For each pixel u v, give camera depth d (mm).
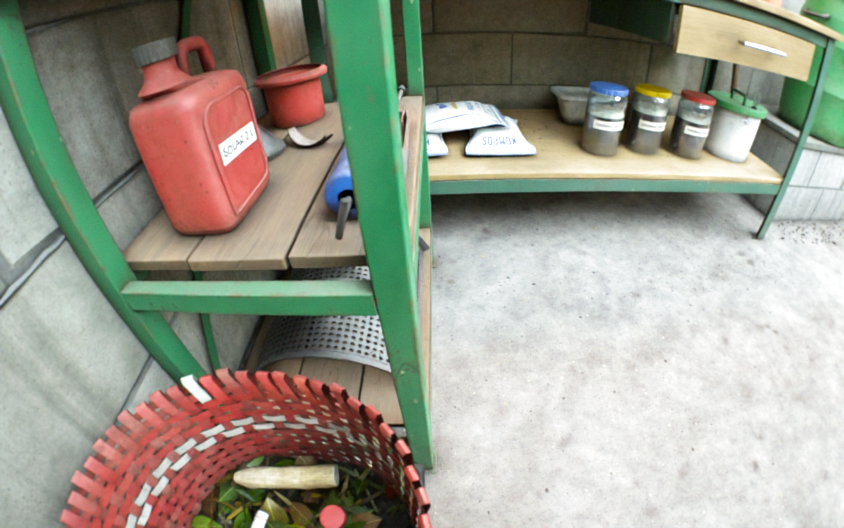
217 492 389
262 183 428
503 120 1069
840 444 457
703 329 802
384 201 257
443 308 941
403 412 456
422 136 618
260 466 402
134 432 302
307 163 511
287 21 867
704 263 998
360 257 338
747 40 653
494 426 676
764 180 928
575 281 985
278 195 440
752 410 601
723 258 1008
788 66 669
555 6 1174
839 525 323
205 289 330
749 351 723
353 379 628
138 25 361
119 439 279
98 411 302
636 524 484
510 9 1194
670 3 668
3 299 201
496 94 1408
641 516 493
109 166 347
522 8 1188
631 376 730
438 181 982
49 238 264
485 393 738
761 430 559
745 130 937
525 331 863
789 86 1001
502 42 1276
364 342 584
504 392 736
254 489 399
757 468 498
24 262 231
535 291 967
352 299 320
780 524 391
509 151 1034
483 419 691
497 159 1036
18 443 186
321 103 668
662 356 759
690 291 912
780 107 1096
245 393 362
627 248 1084
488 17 1217
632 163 999
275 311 334
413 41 691
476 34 1261
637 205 1280
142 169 408
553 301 933
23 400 206
